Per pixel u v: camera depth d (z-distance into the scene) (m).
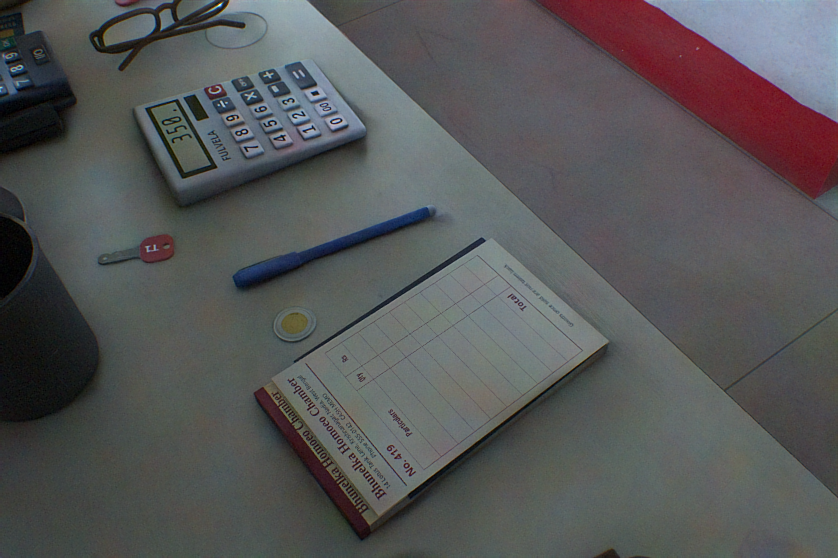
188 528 0.419
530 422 0.452
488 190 0.568
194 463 0.442
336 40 0.684
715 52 1.625
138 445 0.449
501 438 0.447
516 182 1.637
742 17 1.529
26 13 0.721
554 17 1.995
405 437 0.434
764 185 1.614
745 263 1.489
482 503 0.423
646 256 1.506
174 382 0.475
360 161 0.590
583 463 0.436
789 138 1.568
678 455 0.438
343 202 0.564
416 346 0.470
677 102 1.781
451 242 0.538
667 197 1.600
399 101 0.631
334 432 0.436
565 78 1.844
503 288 0.495
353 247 0.537
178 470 0.439
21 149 0.607
